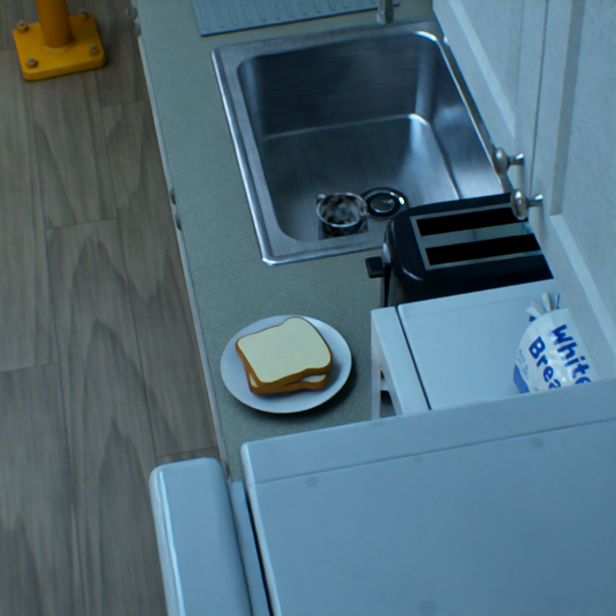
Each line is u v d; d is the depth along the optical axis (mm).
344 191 2555
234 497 980
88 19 4187
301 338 2029
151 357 3312
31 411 3215
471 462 972
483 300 1715
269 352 2010
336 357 2040
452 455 977
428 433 991
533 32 1355
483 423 995
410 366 1651
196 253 2213
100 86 4020
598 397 1006
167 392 3238
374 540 932
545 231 1425
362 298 2133
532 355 1533
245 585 926
